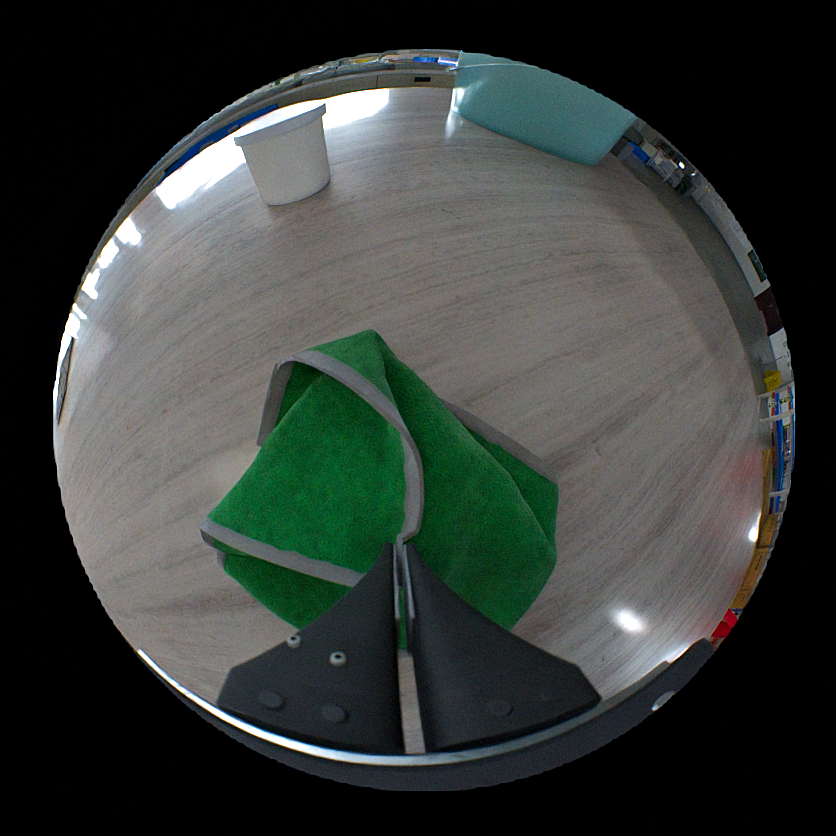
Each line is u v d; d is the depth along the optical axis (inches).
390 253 6.07
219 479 4.88
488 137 7.78
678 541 5.95
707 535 6.19
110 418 4.48
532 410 5.87
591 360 6.28
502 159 7.44
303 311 5.62
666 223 9.00
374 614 2.10
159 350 5.03
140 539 4.20
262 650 4.32
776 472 29.84
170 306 5.22
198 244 5.57
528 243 6.65
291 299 5.63
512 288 6.30
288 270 5.73
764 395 45.74
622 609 5.43
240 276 5.57
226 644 4.16
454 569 4.46
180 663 3.44
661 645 5.34
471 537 4.62
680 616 5.60
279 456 4.38
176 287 5.31
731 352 8.07
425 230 6.30
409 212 6.36
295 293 5.66
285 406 5.10
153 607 3.81
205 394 5.09
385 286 5.91
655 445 6.23
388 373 5.04
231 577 4.57
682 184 79.03
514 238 6.62
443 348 5.84
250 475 4.24
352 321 5.70
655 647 5.31
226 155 6.40
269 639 4.42
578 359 6.23
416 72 17.11
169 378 4.99
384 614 2.14
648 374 6.54
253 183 6.11
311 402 4.75
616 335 6.55
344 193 6.29
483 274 6.26
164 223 5.53
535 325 6.21
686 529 6.05
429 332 5.86
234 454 5.01
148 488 4.51
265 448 4.51
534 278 6.45
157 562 4.21
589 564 5.52
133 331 4.93
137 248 5.23
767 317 82.17
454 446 4.63
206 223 5.70
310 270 5.78
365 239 6.07
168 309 5.20
